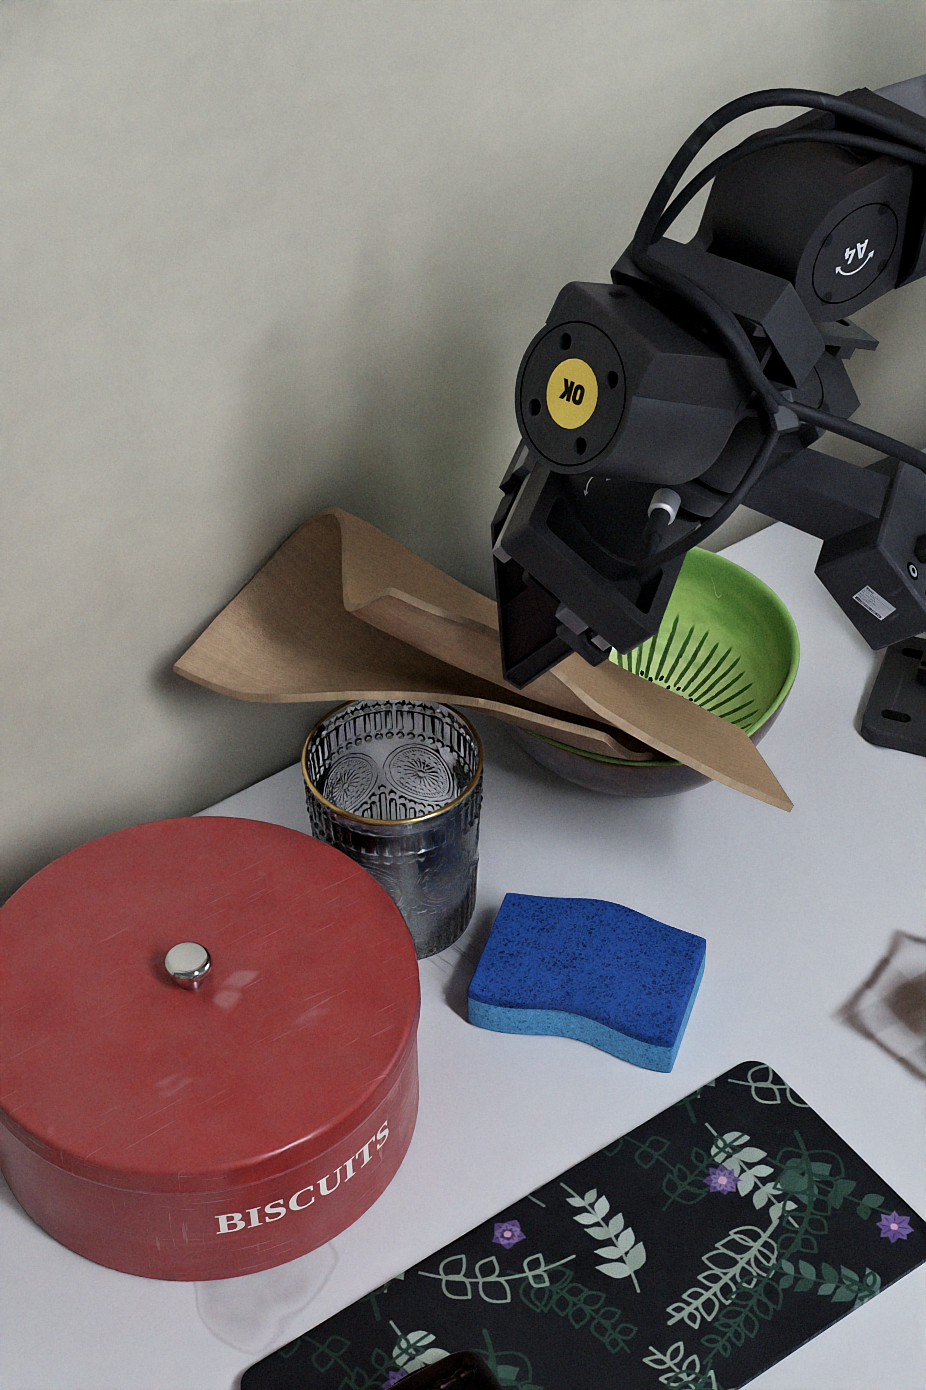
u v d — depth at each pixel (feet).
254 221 3.898
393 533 4.485
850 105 3.288
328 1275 3.902
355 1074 3.797
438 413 4.375
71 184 3.666
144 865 4.073
